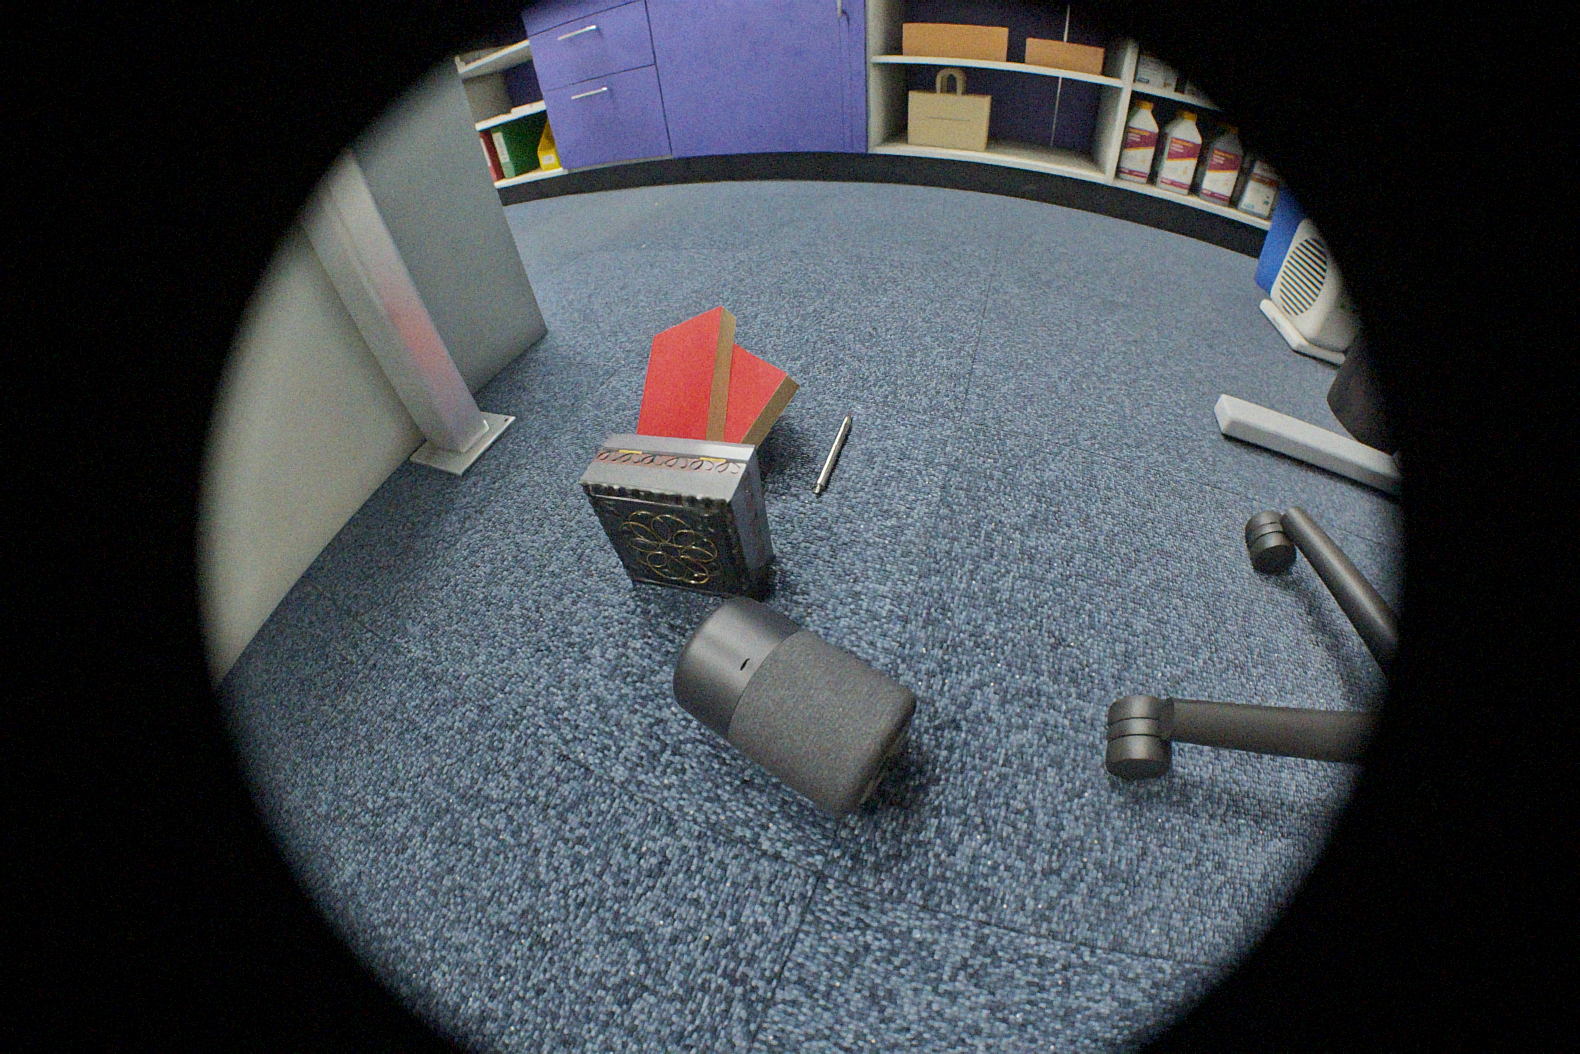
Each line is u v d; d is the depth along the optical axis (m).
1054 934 0.265
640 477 0.368
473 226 0.620
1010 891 0.288
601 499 0.377
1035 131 1.401
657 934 0.285
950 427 0.584
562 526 0.526
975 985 0.252
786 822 0.333
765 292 0.854
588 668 0.418
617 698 0.399
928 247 0.973
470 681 0.412
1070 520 0.485
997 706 0.374
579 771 0.361
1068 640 0.403
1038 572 0.449
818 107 1.215
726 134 1.359
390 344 0.477
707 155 1.435
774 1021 0.248
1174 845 0.287
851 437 0.581
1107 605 0.420
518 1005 0.248
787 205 1.241
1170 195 1.049
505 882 0.304
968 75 1.332
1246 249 1.062
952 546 0.474
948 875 0.300
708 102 1.284
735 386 0.520
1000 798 0.330
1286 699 0.338
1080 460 0.539
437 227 0.564
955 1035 0.233
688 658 0.322
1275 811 0.284
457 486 0.588
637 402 0.660
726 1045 0.238
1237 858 0.270
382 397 0.577
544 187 1.747
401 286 0.448
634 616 0.449
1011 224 1.092
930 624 0.425
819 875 0.308
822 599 0.448
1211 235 1.089
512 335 0.771
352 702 0.398
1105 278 0.878
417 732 0.380
